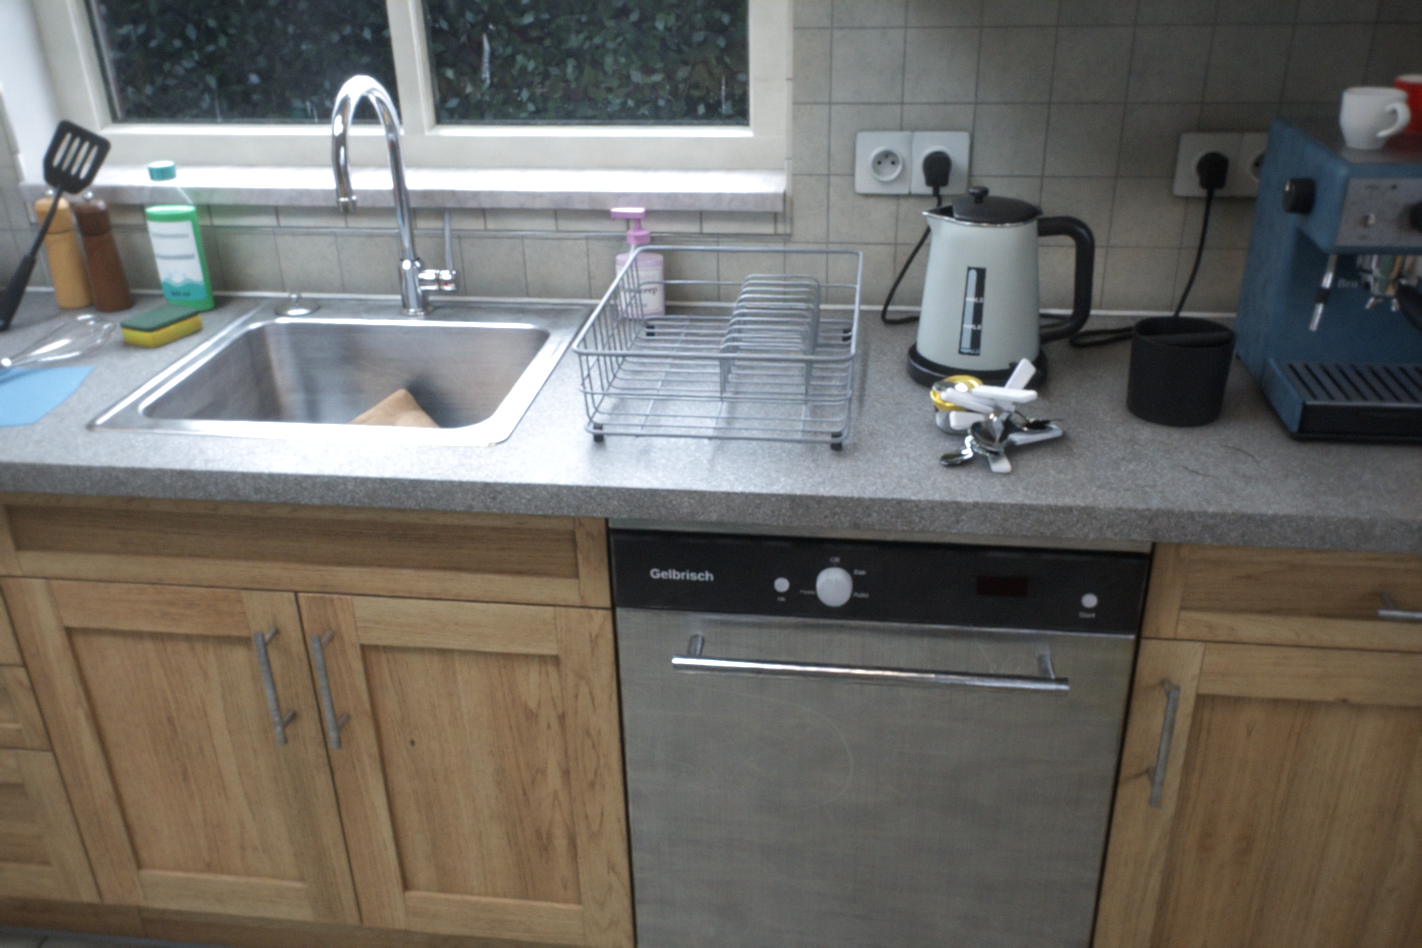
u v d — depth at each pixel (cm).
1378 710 141.1
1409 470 134.9
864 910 162.4
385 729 162.1
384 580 150.5
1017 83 169.6
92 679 164.9
